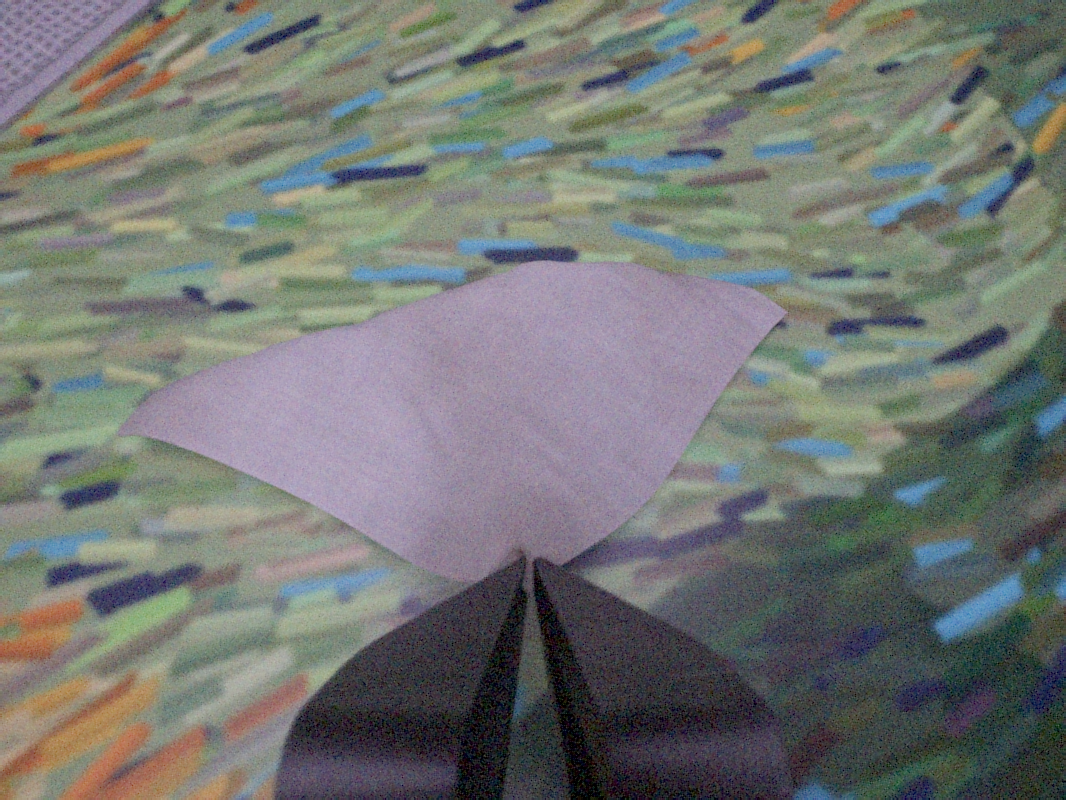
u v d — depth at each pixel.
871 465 0.219
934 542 0.211
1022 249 0.252
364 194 0.248
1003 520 0.214
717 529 0.209
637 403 0.189
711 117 0.268
